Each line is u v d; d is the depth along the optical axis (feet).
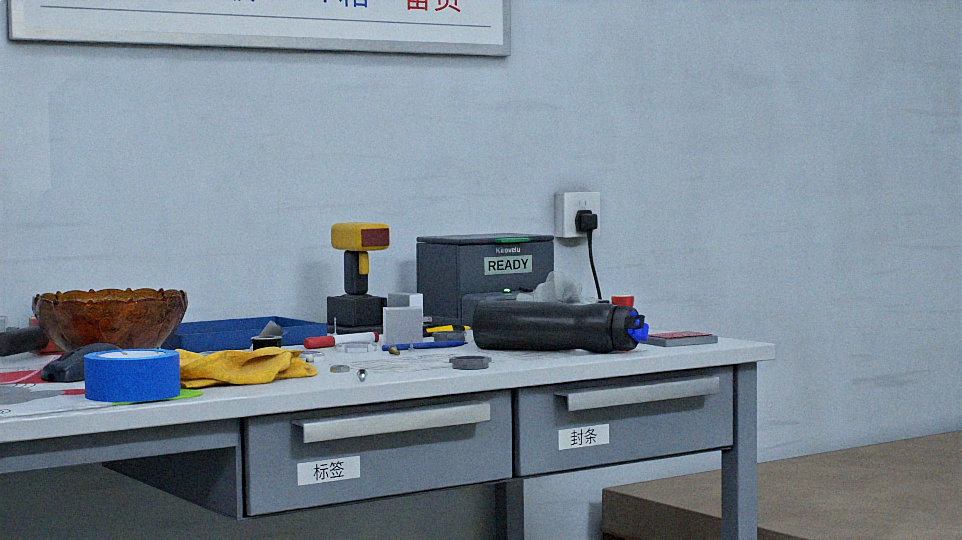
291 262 9.096
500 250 9.052
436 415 6.864
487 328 7.832
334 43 9.121
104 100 8.433
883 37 11.710
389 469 6.876
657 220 10.594
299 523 9.208
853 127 11.582
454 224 9.700
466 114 9.709
